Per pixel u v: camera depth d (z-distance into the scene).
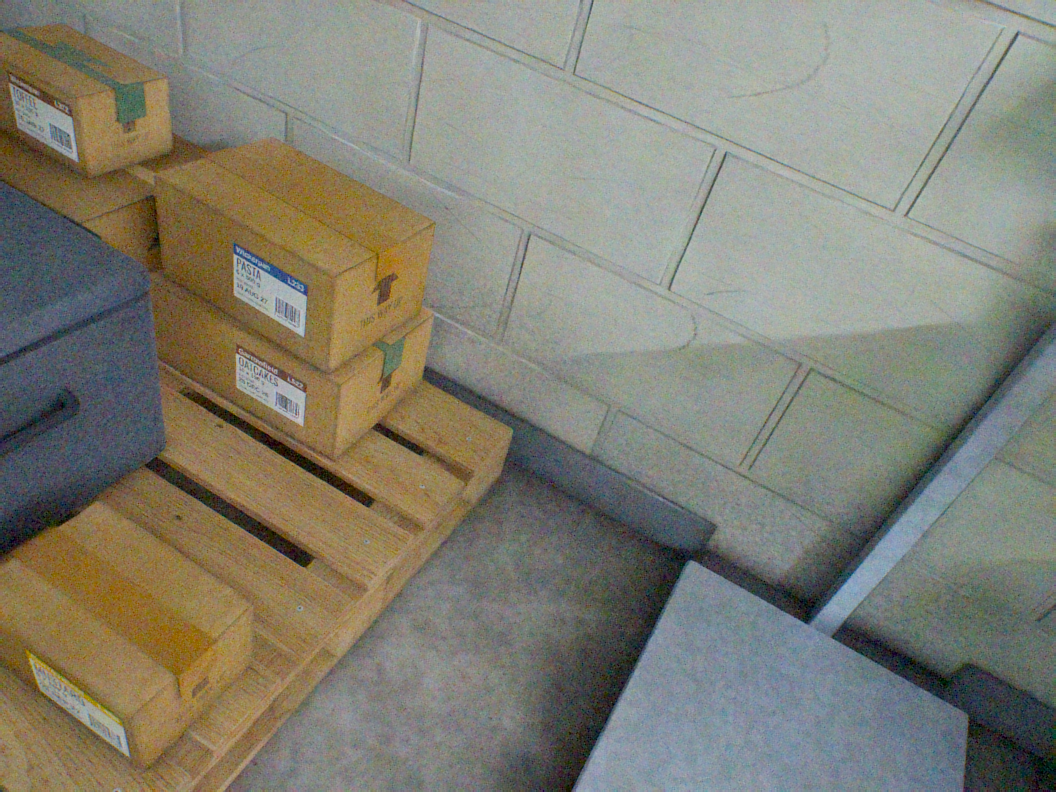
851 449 1.111
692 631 1.142
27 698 0.817
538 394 1.329
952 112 0.848
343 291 0.993
